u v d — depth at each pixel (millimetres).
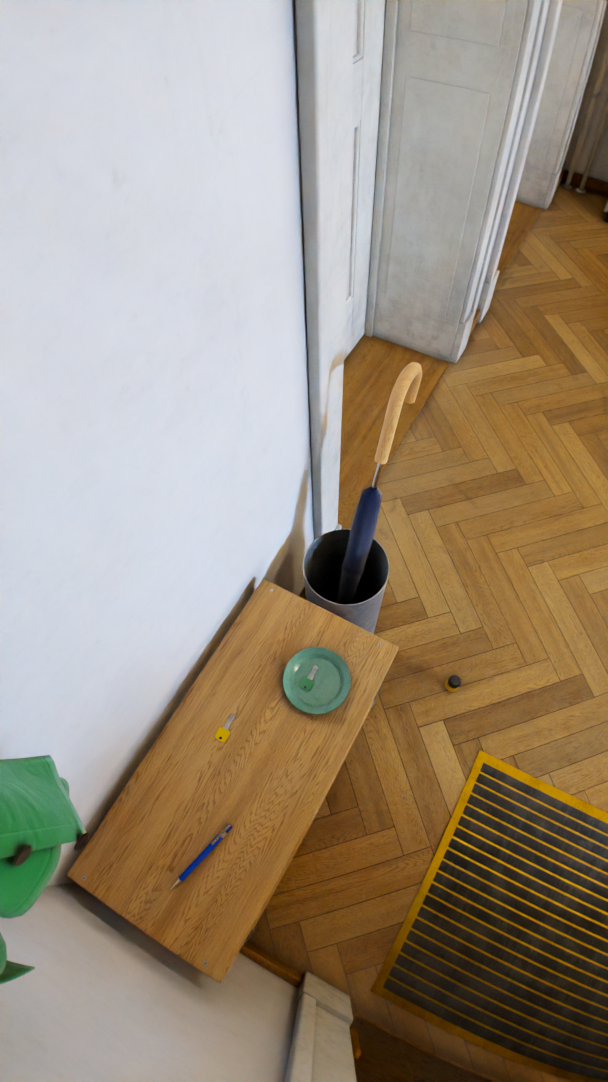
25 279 383
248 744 955
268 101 526
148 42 371
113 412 536
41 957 603
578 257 2481
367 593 1437
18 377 417
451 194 1589
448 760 1385
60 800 479
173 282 531
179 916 817
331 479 1278
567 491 1801
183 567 821
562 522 1740
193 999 743
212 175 508
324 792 914
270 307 722
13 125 317
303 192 658
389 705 1461
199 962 783
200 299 582
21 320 396
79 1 305
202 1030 654
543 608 1592
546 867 1244
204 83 441
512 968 1134
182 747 954
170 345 571
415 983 1128
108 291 461
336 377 1014
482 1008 1094
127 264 467
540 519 1748
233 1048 646
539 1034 1055
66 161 366
